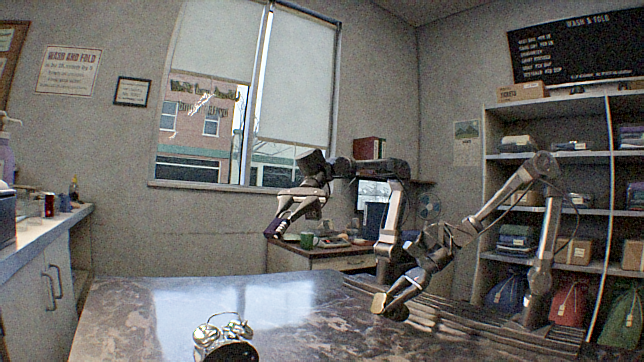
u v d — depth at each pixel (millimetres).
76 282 1147
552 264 545
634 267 995
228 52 1970
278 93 2210
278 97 2211
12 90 1041
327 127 2469
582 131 1654
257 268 2070
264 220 2104
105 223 1479
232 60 1991
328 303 933
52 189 1266
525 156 1729
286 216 2204
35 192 960
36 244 468
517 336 556
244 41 2035
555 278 1761
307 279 1201
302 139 2336
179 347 533
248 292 973
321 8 2361
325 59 2453
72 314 753
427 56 3000
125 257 1546
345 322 782
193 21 1799
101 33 1385
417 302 842
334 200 2450
